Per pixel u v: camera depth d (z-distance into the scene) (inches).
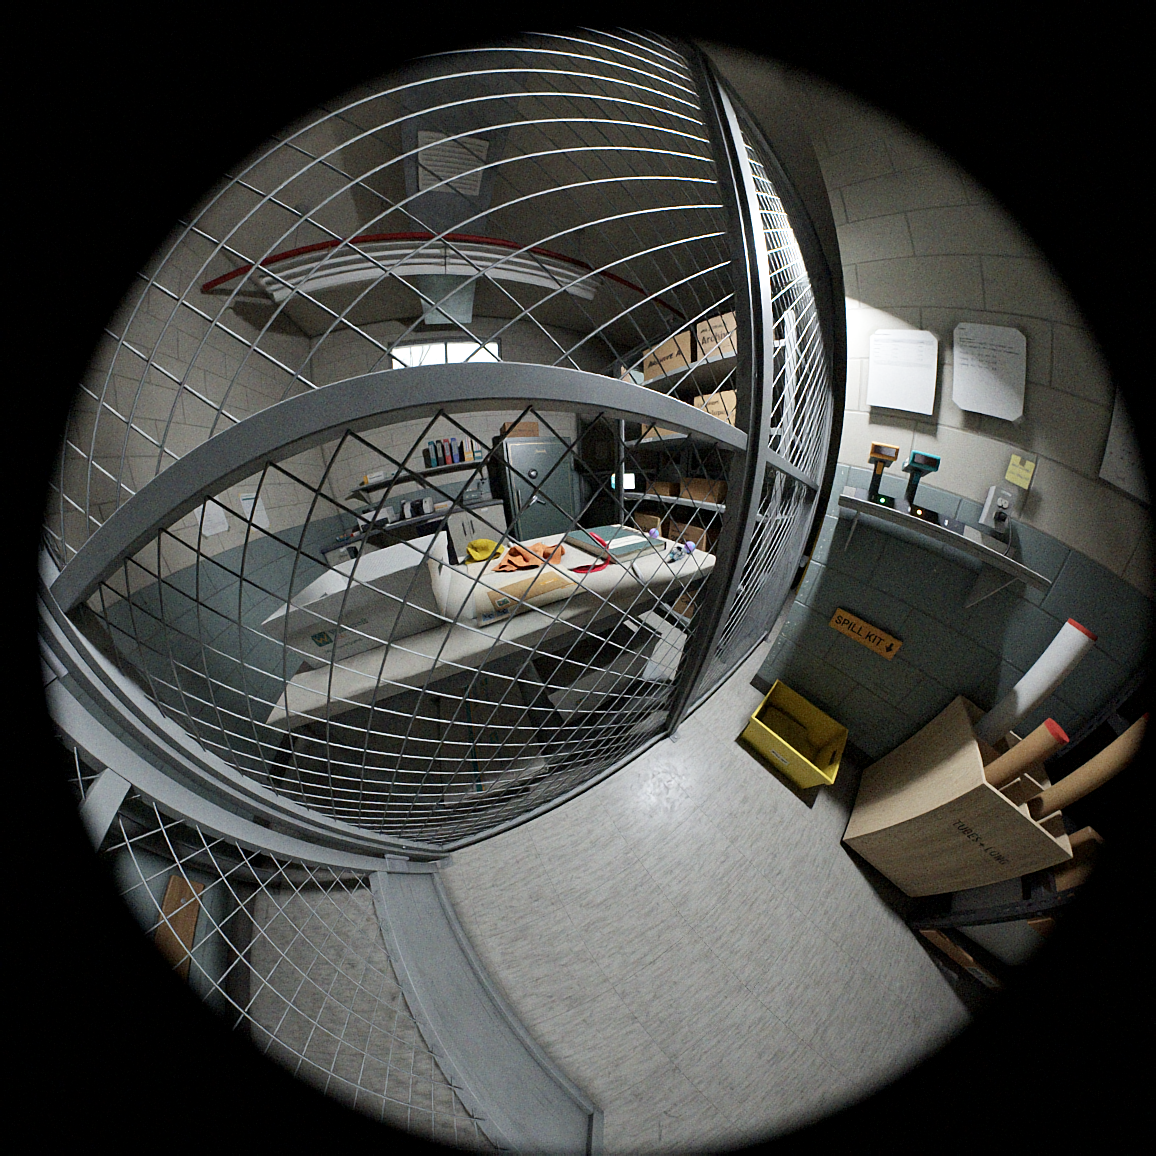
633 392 6.45
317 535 45.21
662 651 54.15
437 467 72.44
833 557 22.95
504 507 102.12
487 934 8.35
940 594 9.74
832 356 16.15
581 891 14.73
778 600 44.59
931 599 10.93
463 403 4.29
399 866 9.41
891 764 12.85
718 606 19.11
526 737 26.04
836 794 17.97
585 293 35.36
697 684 26.40
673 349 32.31
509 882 14.85
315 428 2.18
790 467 17.60
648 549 23.71
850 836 10.74
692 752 31.47
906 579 13.84
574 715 29.23
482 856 17.22
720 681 39.68
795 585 78.79
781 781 23.50
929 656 11.27
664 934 9.33
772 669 36.79
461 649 11.27
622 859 18.36
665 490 54.90
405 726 33.15
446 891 11.51
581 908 12.81
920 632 12.54
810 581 27.17
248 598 16.62
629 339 82.73
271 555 24.43
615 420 78.48
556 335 71.83
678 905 12.26
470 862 16.11
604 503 113.60
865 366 8.77
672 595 21.29
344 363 31.26
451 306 33.38
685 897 13.00
